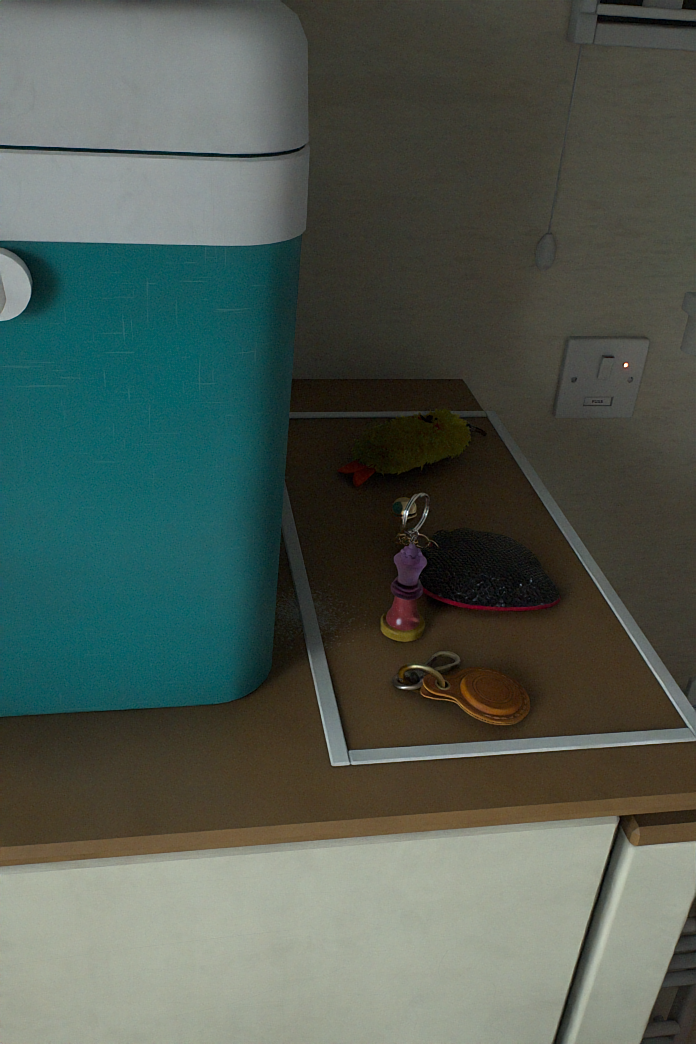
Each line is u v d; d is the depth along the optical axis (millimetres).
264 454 479
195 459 467
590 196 931
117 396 444
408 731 545
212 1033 556
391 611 614
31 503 465
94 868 474
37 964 502
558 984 586
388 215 909
